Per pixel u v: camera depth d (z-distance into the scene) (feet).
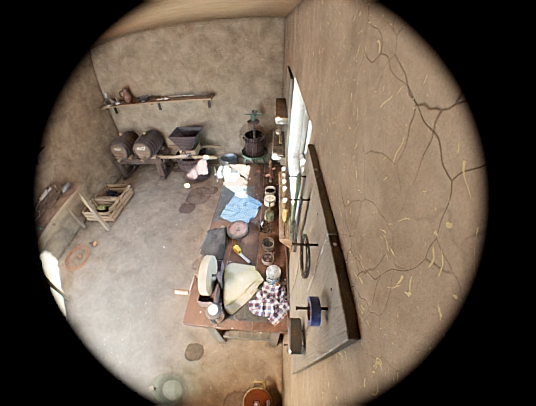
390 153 0.680
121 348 5.231
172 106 10.099
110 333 5.523
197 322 3.542
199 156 10.036
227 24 7.538
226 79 9.115
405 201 0.591
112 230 8.642
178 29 7.666
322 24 1.611
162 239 8.278
